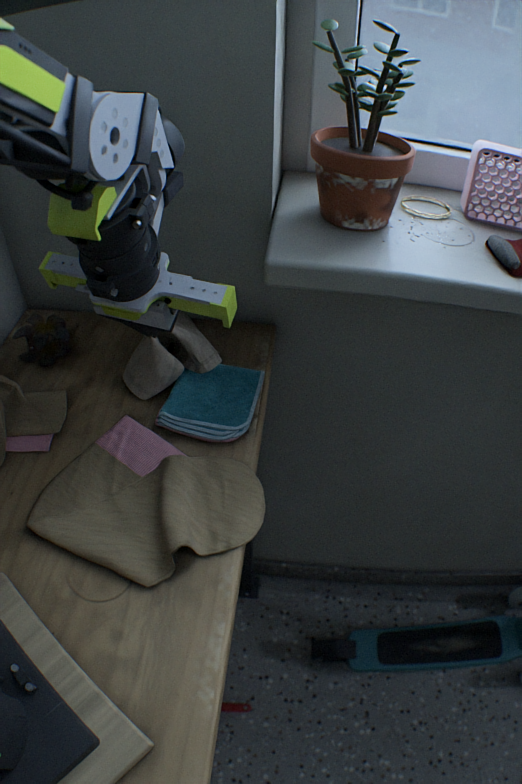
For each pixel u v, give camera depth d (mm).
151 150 298
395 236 470
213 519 415
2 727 225
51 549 389
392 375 649
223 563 390
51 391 520
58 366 547
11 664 288
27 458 456
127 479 441
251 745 880
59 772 238
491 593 1122
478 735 864
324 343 623
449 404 676
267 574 1171
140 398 515
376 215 457
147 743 271
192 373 517
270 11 344
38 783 229
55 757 245
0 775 228
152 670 323
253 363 554
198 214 509
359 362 639
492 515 890
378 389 671
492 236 453
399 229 481
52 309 631
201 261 553
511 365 606
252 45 369
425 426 716
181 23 357
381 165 404
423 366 630
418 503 877
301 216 492
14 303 597
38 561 380
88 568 380
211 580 379
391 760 844
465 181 503
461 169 544
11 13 342
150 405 508
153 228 391
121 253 333
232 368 518
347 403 699
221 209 502
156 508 419
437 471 797
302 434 762
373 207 447
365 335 605
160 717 297
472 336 582
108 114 241
